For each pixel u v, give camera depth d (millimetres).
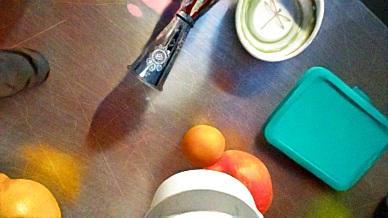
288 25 303
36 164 314
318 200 386
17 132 301
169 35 262
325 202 389
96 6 278
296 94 327
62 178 323
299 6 298
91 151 319
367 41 331
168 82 309
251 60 316
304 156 355
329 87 332
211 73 314
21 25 273
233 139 342
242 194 174
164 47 262
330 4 312
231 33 304
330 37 323
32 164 313
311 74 323
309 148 352
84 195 333
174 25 262
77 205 335
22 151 307
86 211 339
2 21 271
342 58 332
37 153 310
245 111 333
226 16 299
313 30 295
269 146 352
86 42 285
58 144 311
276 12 297
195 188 143
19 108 294
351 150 362
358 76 342
